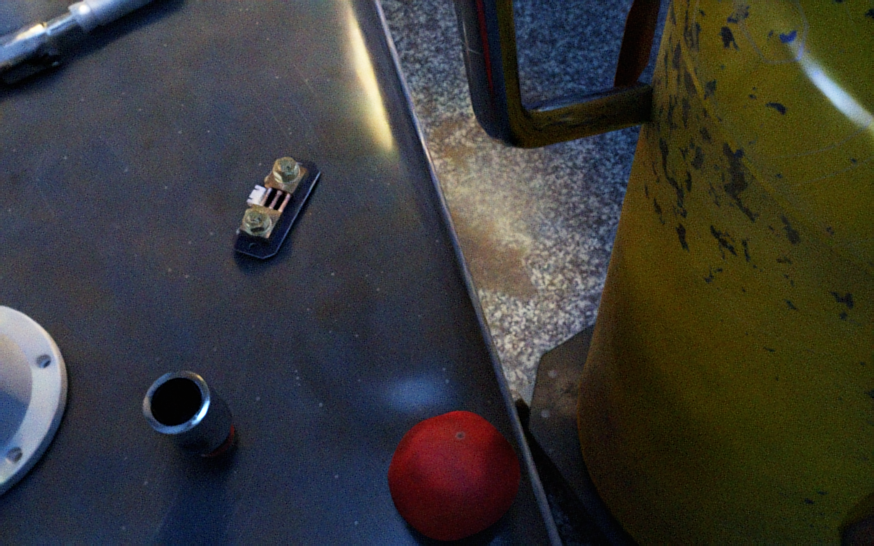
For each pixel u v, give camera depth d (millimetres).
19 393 464
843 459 424
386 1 1331
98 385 489
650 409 566
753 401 435
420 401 475
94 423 479
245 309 506
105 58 607
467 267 532
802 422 416
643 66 551
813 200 305
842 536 282
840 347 348
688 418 515
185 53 604
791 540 571
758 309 375
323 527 444
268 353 492
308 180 541
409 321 497
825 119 295
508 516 442
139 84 593
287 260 520
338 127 566
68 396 487
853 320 328
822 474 451
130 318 508
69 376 493
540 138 390
